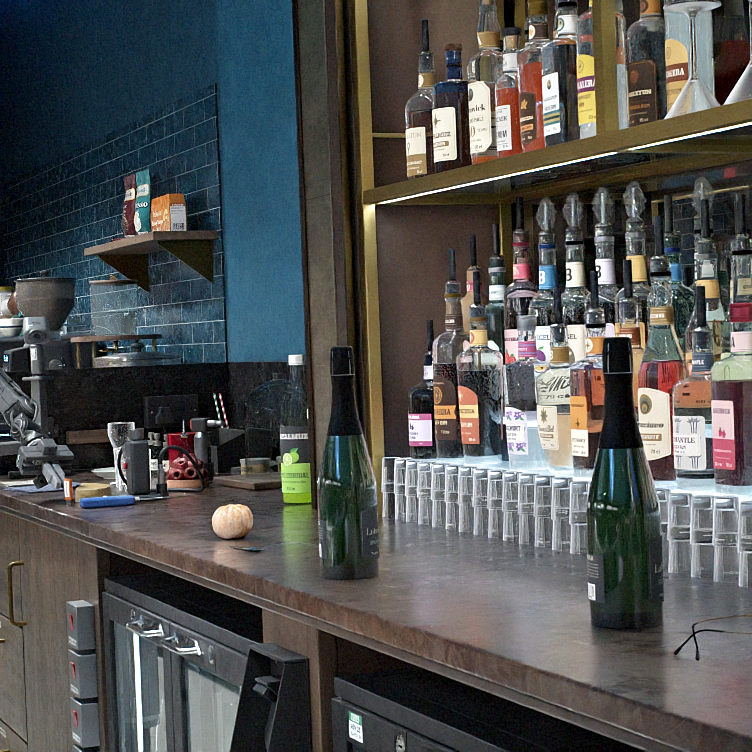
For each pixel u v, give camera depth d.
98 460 4.736
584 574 2.325
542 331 2.927
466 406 2.978
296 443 3.454
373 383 3.196
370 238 3.192
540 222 2.949
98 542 3.279
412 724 2.051
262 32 4.556
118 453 3.853
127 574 3.402
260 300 4.663
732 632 1.689
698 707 1.488
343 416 2.375
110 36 5.935
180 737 2.907
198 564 2.674
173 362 4.967
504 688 1.777
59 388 4.692
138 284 5.613
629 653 1.747
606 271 2.770
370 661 2.342
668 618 1.948
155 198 5.110
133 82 5.703
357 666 2.334
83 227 6.369
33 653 3.943
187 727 2.895
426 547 2.690
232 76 4.790
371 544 2.371
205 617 2.809
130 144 5.747
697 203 2.662
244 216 4.751
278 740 2.320
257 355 4.705
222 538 2.925
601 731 1.602
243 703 2.449
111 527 3.176
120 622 3.231
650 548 1.891
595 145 2.427
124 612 3.201
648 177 2.853
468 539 2.774
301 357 3.477
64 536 3.613
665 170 2.780
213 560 2.631
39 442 3.737
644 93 2.621
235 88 4.771
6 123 7.540
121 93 5.841
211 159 4.982
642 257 2.687
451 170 2.845
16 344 5.998
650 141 2.305
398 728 2.077
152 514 3.392
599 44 2.406
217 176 4.940
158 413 4.744
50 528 3.649
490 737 1.897
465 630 1.920
